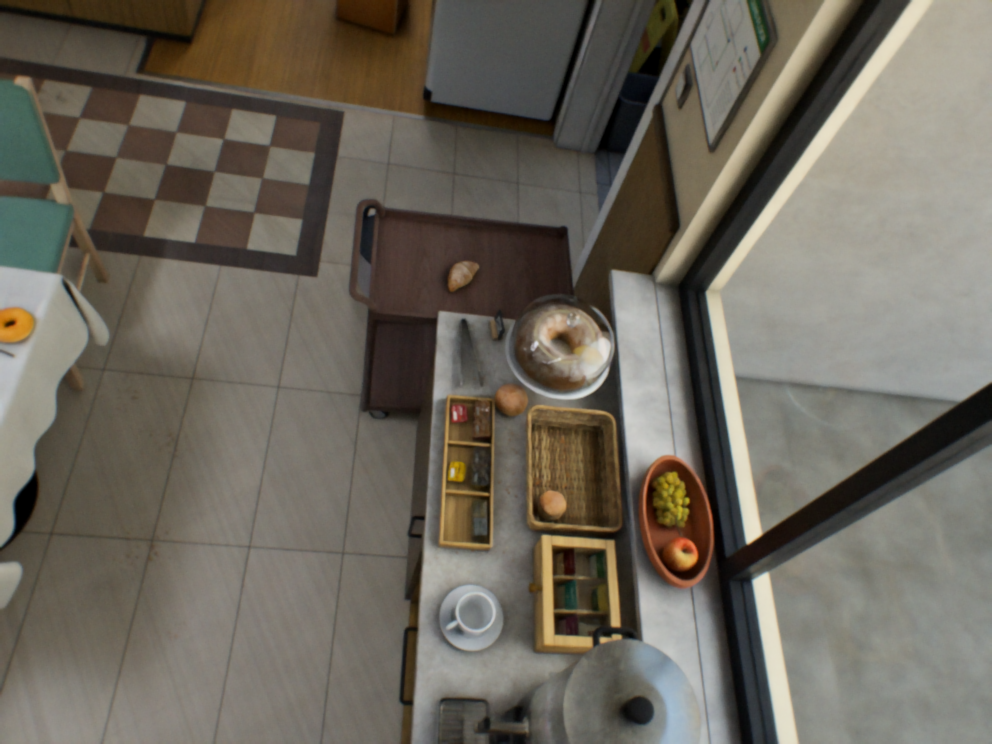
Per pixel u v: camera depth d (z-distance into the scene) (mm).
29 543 2411
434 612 1706
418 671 1637
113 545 2456
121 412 2684
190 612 2399
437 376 2015
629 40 3277
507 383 2046
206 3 3841
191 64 3606
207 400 2768
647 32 3678
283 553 2546
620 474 1972
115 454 2605
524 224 2507
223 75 3610
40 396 2009
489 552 1800
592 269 2840
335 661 2409
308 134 3523
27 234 2410
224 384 2813
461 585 1748
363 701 2366
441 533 1768
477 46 3451
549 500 1837
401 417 2883
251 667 2353
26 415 1949
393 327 2929
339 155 3495
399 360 2860
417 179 3512
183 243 3090
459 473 1861
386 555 2609
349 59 3835
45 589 2353
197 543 2511
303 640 2421
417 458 2531
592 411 1953
